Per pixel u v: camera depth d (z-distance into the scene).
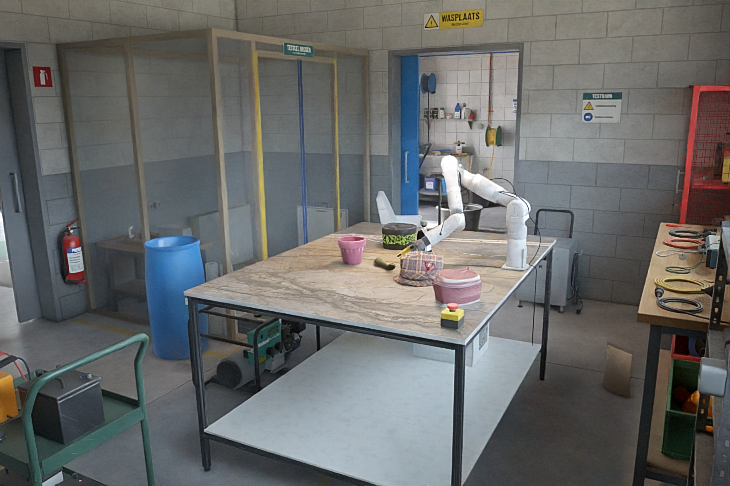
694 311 2.331
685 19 4.488
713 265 2.910
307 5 5.982
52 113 4.678
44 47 4.561
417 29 5.499
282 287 2.712
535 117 5.168
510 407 3.445
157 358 4.180
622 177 4.938
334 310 2.402
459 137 10.061
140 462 2.957
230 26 6.361
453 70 9.867
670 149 4.725
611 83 4.827
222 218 4.197
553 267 4.878
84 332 4.676
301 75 6.186
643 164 4.841
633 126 4.817
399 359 3.568
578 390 3.631
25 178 4.696
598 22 4.777
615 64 4.783
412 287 2.685
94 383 2.072
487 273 2.884
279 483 2.783
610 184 4.994
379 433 2.772
